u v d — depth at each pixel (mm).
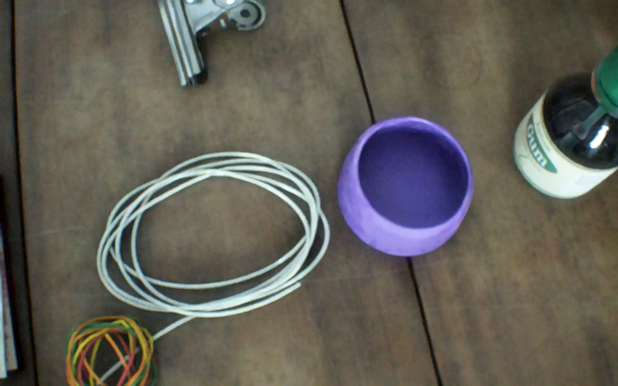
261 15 398
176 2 381
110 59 381
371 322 344
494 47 405
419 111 386
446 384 337
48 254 341
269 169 365
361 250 356
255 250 351
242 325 338
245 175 362
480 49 404
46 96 370
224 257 349
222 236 352
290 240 355
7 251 337
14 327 322
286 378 331
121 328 321
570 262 364
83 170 358
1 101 367
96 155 361
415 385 335
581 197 377
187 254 348
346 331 341
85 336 326
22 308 331
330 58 393
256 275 346
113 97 373
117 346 329
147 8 394
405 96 388
